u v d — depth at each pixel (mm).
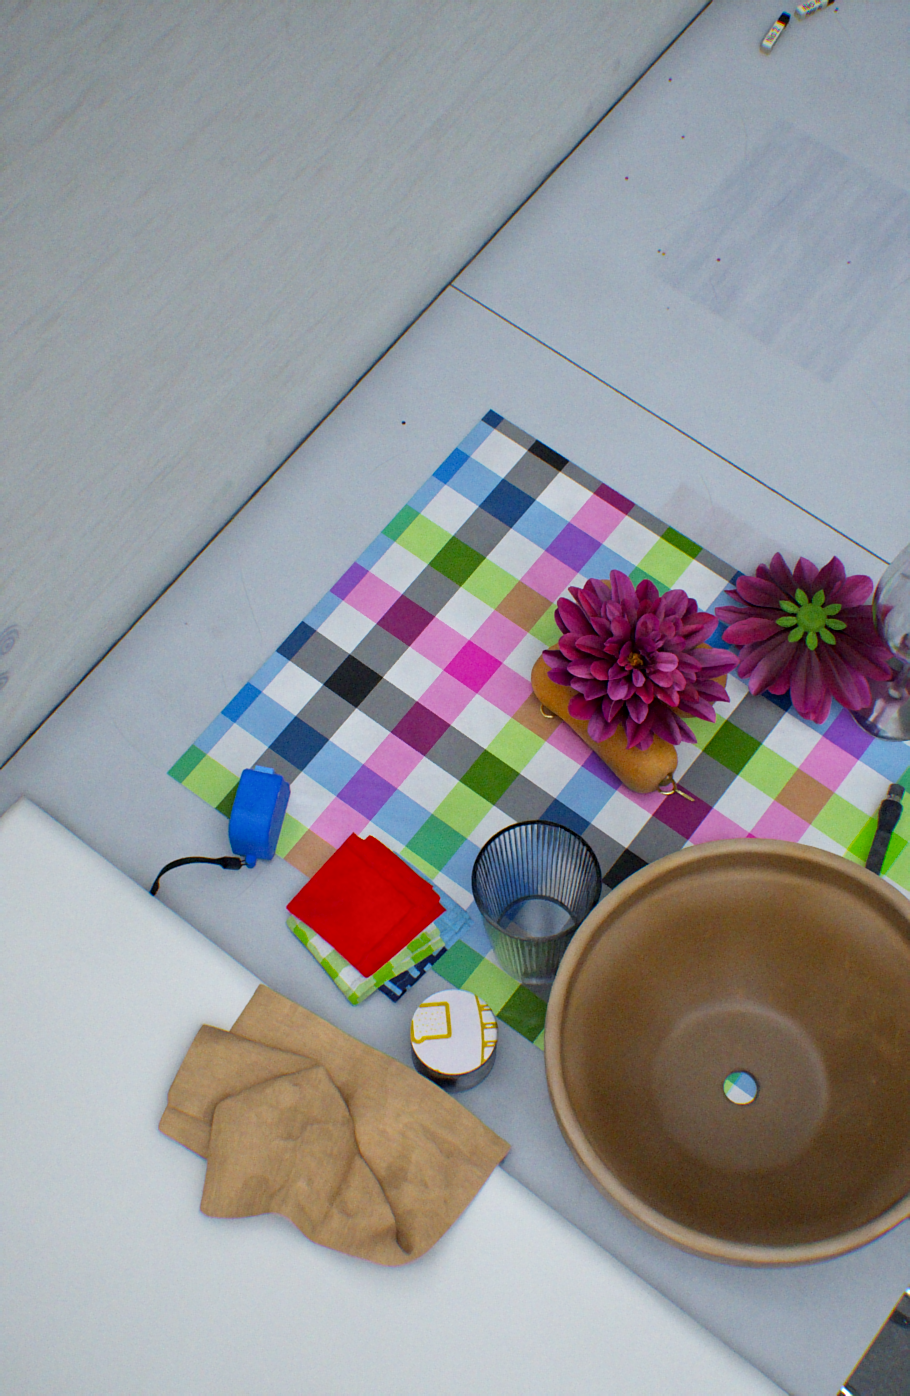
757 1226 1435
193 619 1697
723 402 1786
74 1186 1497
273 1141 1476
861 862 1614
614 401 1785
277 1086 1495
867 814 1631
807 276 1840
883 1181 1436
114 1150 1509
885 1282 1486
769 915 1526
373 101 1530
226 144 1393
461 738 1654
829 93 1923
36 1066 1534
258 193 1467
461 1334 1459
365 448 1764
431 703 1667
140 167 1323
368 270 1687
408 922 1578
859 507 1745
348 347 1740
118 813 1627
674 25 1932
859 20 1959
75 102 1226
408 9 1495
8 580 1486
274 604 1703
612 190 1876
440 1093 1513
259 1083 1501
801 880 1504
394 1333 1459
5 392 1342
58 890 1590
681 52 1942
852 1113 1508
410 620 1697
